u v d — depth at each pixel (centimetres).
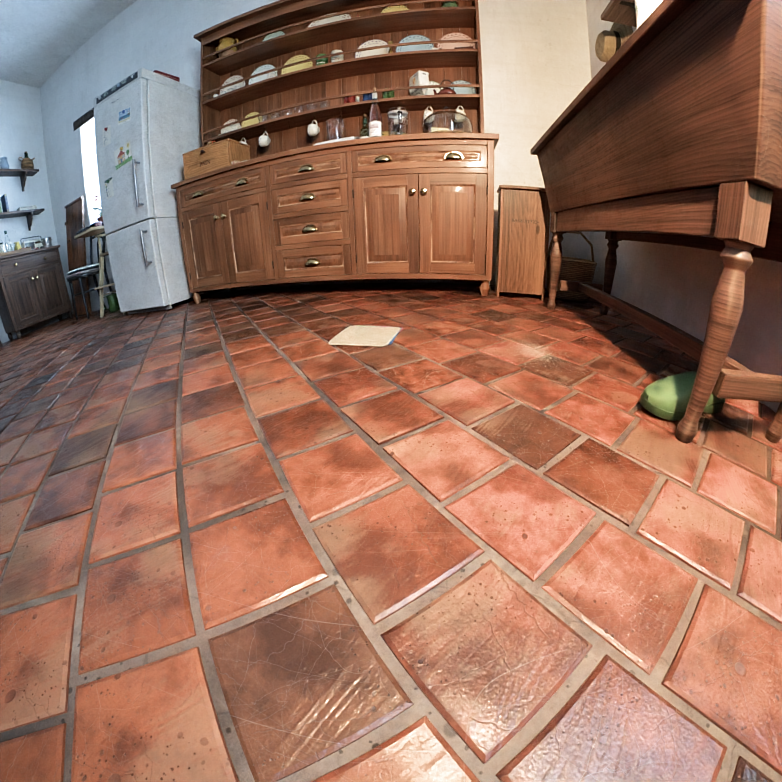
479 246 162.9
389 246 171.0
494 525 37.4
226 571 31.0
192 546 33.6
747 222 28.5
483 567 32.2
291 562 33.0
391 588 30.3
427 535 36.7
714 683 15.0
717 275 76.6
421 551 34.6
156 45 149.1
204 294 254.5
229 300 204.1
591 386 71.0
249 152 178.5
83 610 22.2
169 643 22.1
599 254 176.1
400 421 59.9
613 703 16.8
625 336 110.2
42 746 9.5
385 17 125.7
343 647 24.3
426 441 54.1
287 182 160.7
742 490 35.2
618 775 11.5
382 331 111.7
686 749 11.4
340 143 145.0
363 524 38.4
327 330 117.4
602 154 66.8
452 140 138.7
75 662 17.1
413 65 150.3
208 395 71.7
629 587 26.9
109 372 90.5
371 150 147.2
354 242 172.6
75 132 189.3
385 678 21.7
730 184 29.1
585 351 93.3
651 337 111.6
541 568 31.2
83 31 127.3
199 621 25.2
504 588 29.5
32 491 37.0
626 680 18.2
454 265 170.0
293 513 40.4
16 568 23.3
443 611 27.7
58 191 223.4
